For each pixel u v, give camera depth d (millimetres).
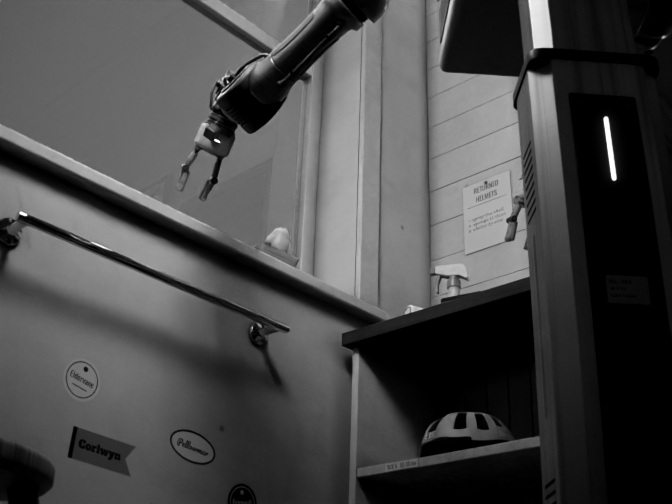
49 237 1500
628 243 919
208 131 1727
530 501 1875
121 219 1630
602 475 810
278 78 1446
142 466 1508
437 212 2418
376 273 2147
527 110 1042
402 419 1991
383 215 2268
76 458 1415
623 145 975
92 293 1535
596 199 942
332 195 2274
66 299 1491
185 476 1570
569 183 953
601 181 953
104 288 1557
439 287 2315
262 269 1855
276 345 1842
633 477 807
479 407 2058
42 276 1468
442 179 2449
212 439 1642
